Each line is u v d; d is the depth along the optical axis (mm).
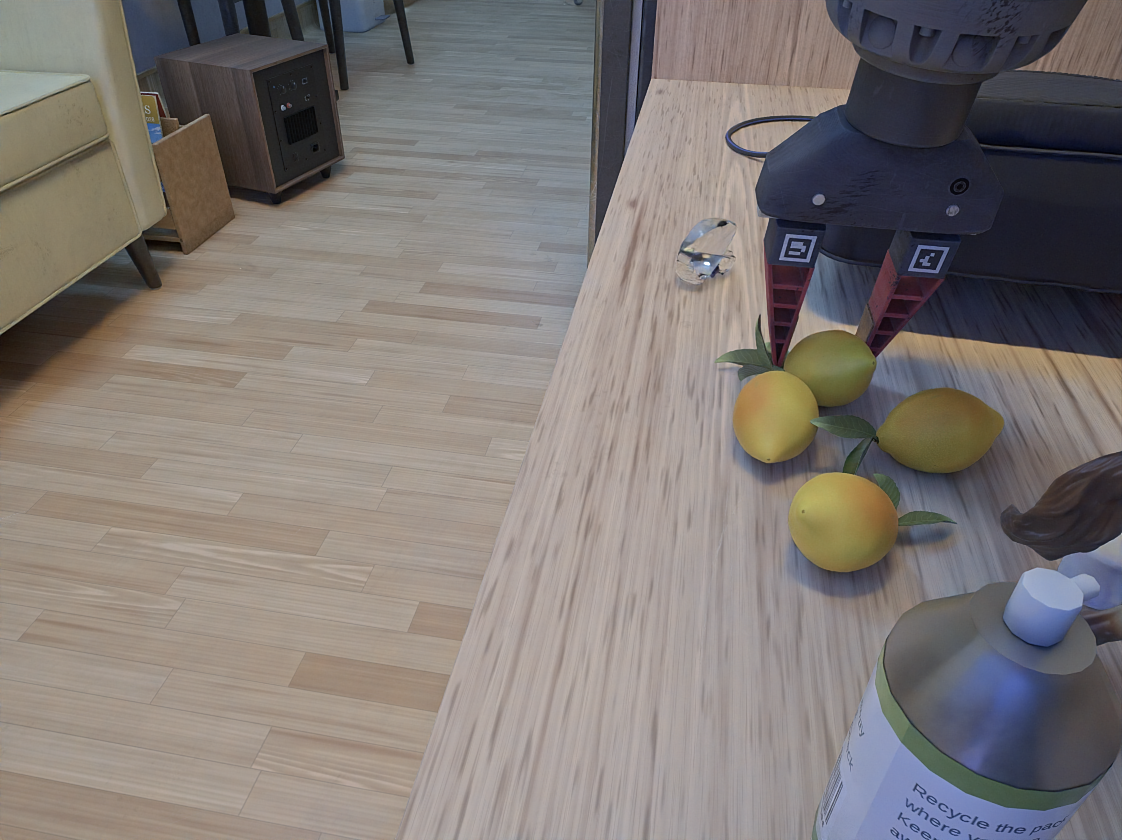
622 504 396
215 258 1814
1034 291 578
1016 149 452
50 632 987
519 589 352
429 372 1452
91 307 1631
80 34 1373
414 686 931
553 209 2056
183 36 2843
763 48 991
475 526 1140
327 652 967
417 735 881
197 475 1222
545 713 303
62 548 1099
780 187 383
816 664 322
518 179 2222
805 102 954
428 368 1463
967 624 189
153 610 1015
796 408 398
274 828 799
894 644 206
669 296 567
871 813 217
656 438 438
